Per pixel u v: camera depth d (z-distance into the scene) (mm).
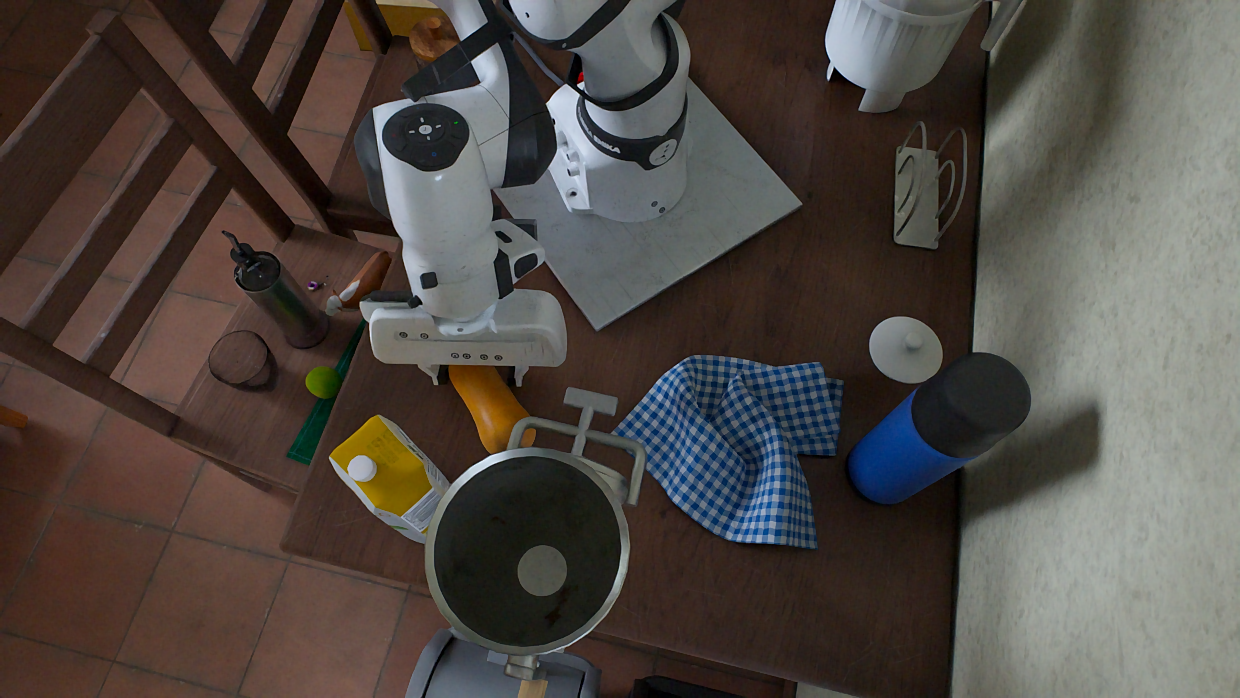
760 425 814
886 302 921
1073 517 613
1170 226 570
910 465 694
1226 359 481
